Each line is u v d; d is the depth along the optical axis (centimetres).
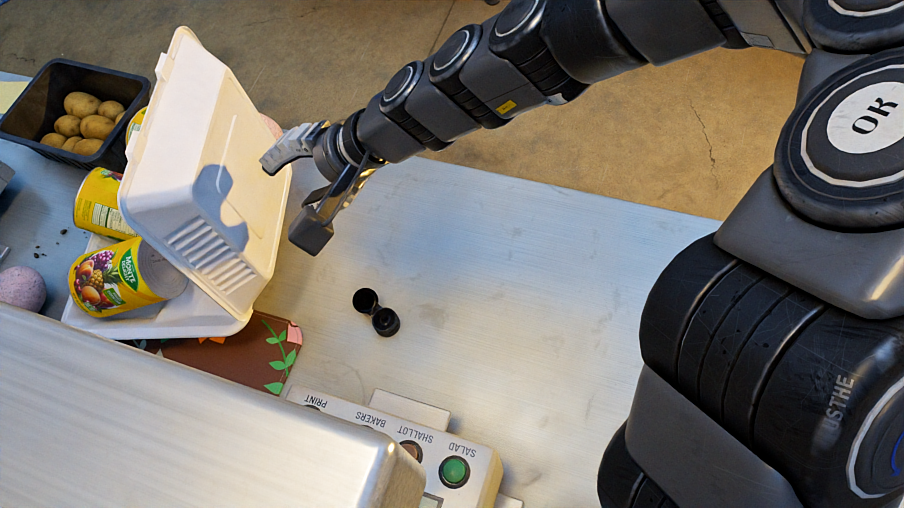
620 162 177.8
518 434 63.3
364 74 205.9
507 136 186.9
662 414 17.9
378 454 8.9
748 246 16.8
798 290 15.6
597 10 30.2
